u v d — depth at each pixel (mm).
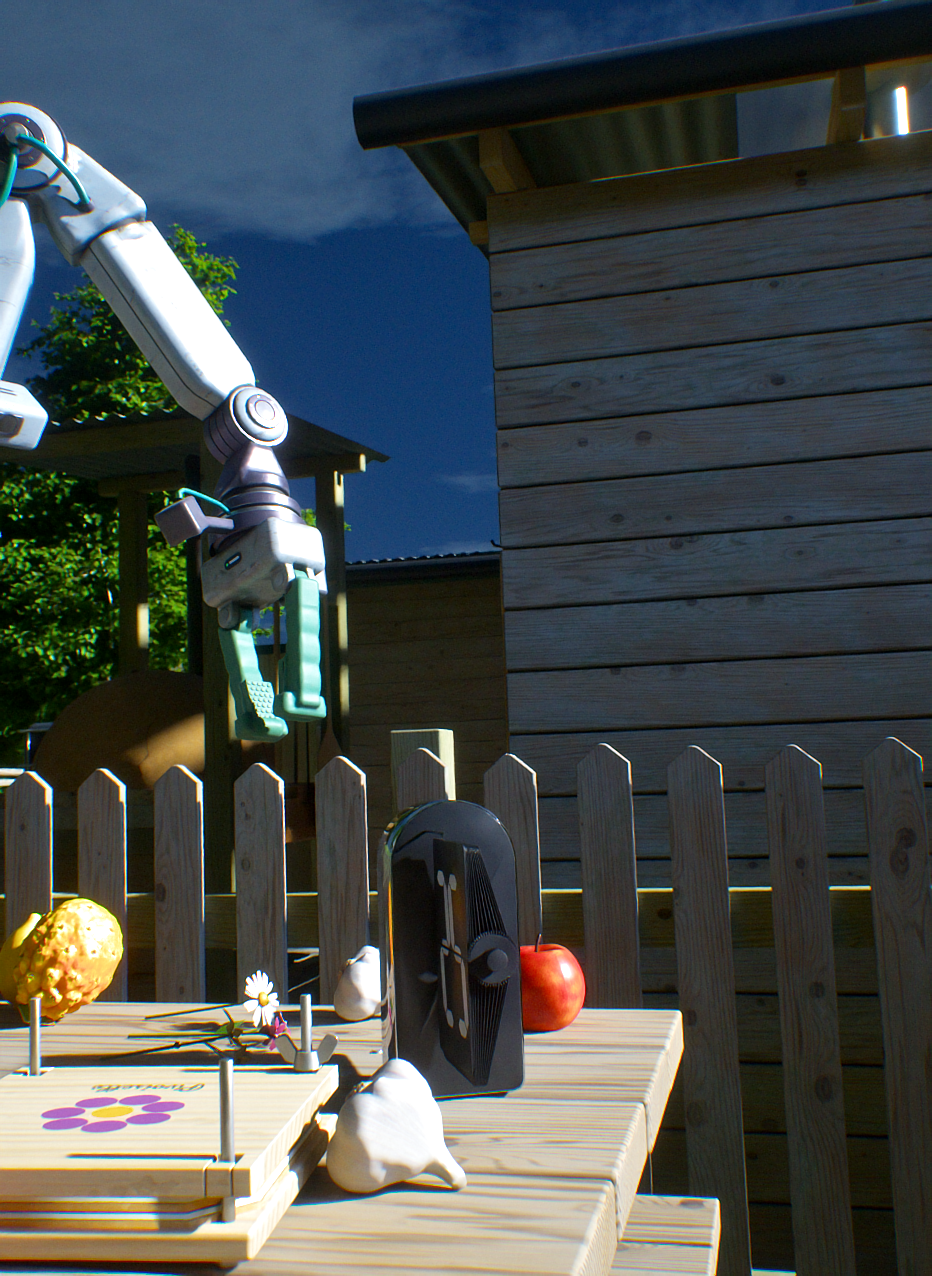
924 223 2372
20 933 1115
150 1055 916
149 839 3885
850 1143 2249
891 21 2139
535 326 2544
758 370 2424
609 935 1640
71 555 16258
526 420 2530
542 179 2969
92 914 1062
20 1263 534
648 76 2244
